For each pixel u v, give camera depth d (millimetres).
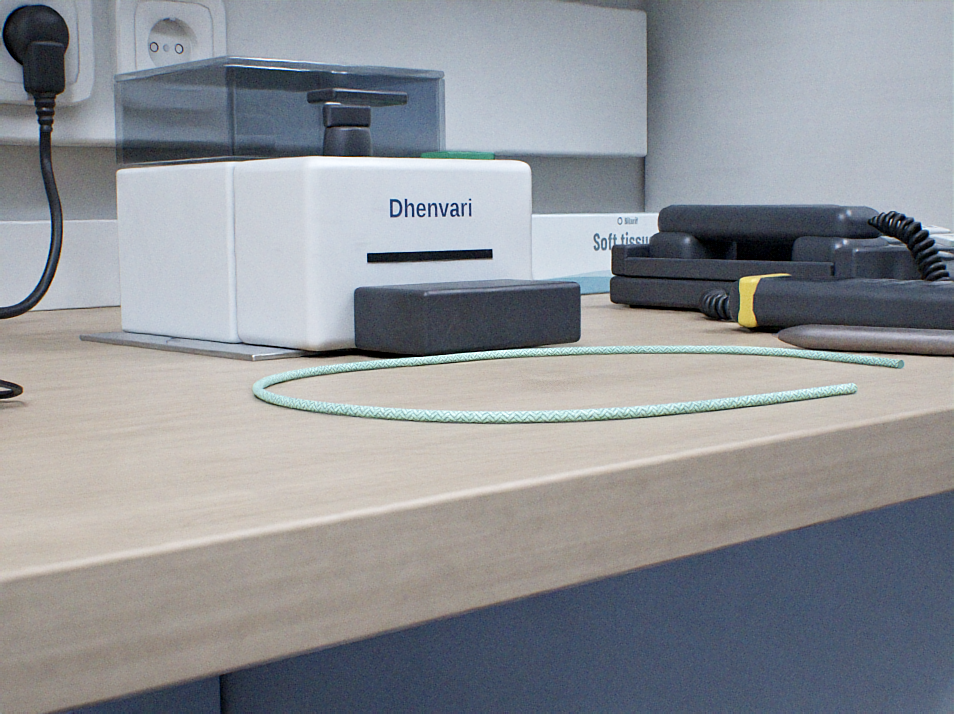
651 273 901
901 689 623
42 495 317
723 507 376
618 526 350
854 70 1195
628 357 606
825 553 648
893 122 1171
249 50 1029
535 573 333
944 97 1135
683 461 365
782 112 1252
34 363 612
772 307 709
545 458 358
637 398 472
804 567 657
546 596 786
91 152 1006
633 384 510
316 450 375
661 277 896
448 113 1153
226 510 299
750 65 1273
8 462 361
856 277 725
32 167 978
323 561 293
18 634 251
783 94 1250
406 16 1119
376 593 302
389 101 680
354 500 308
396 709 895
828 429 406
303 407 449
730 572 689
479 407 454
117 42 950
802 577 658
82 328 808
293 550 288
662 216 917
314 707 962
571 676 776
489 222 671
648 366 570
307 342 615
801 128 1238
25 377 558
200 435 403
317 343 613
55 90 901
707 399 467
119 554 263
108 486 327
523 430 405
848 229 802
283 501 308
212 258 665
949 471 449
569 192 1315
